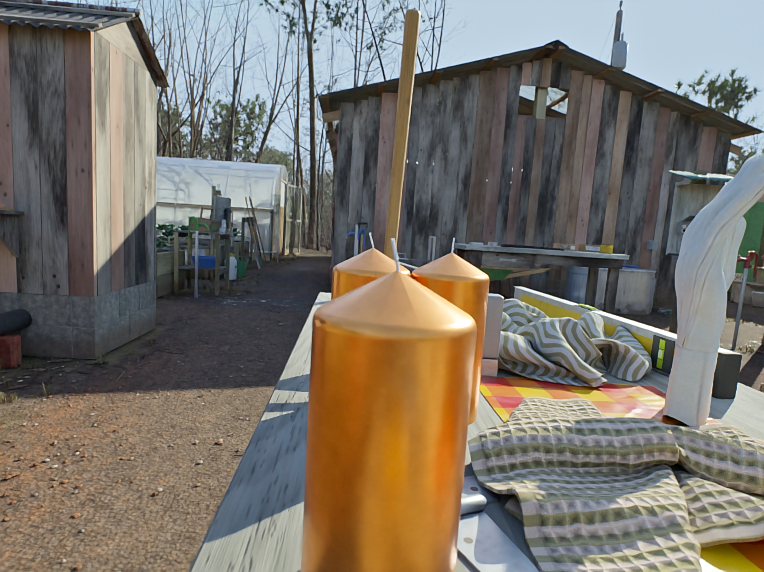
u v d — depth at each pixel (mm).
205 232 5731
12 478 1653
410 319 177
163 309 4779
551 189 6899
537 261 4126
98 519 1455
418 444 177
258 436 374
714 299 425
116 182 3168
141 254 3613
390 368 172
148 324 3810
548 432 336
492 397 497
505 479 317
